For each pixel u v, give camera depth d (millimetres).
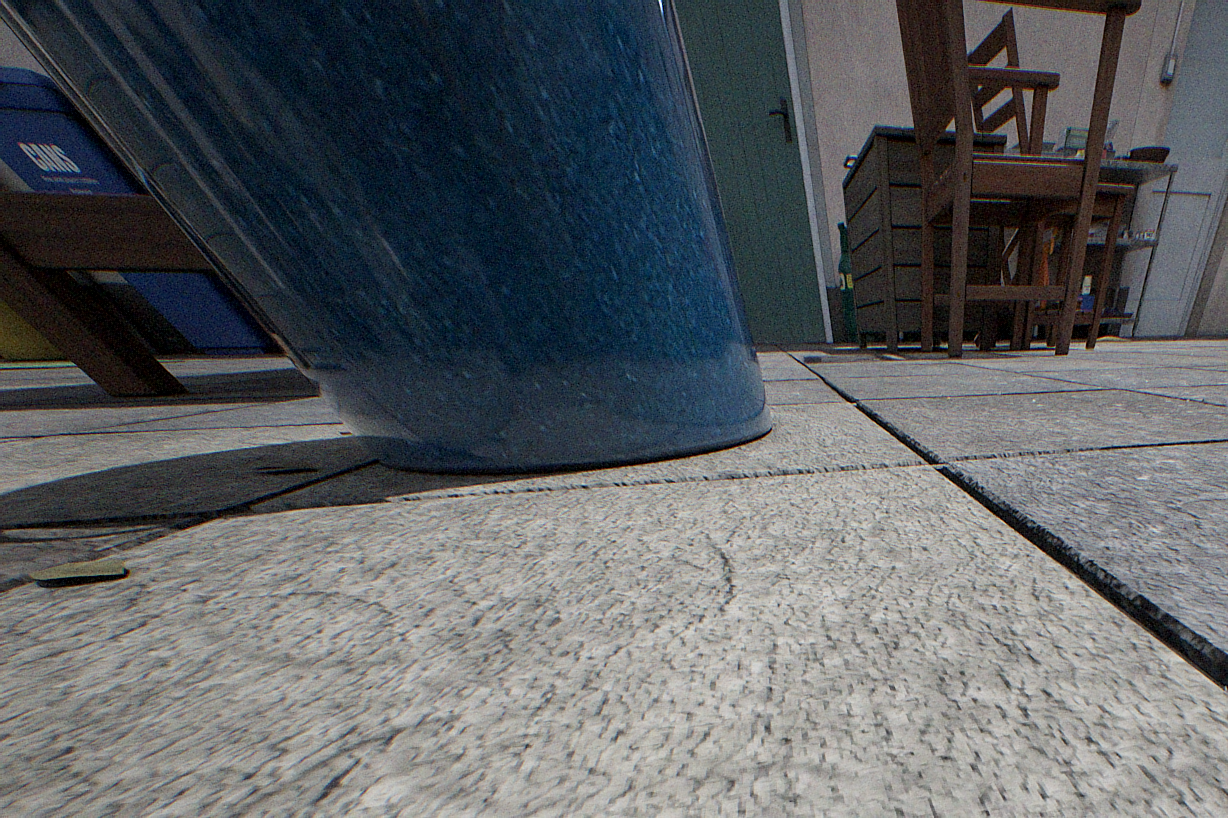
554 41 216
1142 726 107
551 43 216
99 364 700
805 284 3300
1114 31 1090
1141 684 120
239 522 232
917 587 167
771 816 89
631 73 242
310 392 767
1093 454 331
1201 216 3779
